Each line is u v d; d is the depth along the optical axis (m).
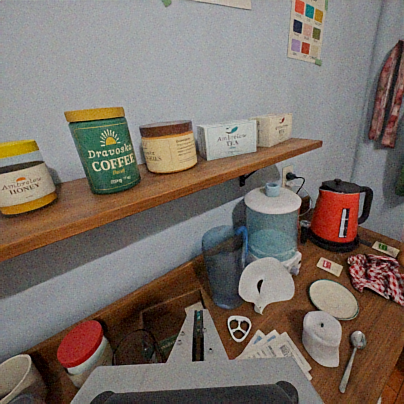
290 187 0.909
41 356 0.446
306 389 0.053
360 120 1.165
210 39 0.519
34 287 0.434
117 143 0.311
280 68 0.689
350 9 0.833
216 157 0.471
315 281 0.580
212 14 0.505
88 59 0.388
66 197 0.332
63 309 0.481
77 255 0.468
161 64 0.466
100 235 0.486
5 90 0.336
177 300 0.537
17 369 0.403
